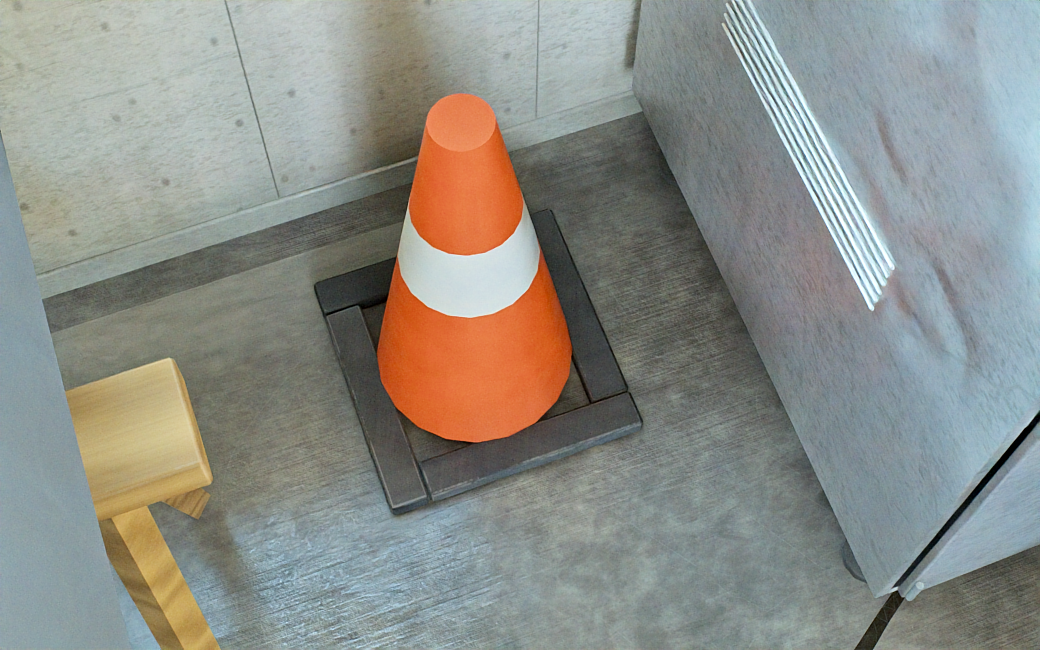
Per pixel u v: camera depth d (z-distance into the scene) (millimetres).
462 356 1421
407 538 1526
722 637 1484
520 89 1628
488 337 1399
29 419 722
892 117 1034
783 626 1489
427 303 1368
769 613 1495
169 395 944
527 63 1589
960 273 1010
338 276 1631
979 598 1503
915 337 1117
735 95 1329
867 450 1293
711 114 1410
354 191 1680
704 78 1396
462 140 1188
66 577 687
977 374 1033
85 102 1383
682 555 1520
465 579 1508
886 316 1158
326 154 1605
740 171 1383
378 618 1490
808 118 1183
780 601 1500
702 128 1450
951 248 1011
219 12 1341
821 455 1417
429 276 1333
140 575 1007
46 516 696
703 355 1617
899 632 1487
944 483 1151
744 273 1469
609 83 1684
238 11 1350
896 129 1034
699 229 1684
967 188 960
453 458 1540
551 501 1544
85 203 1523
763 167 1319
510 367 1454
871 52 1033
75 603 683
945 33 922
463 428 1529
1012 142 885
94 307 1636
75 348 1615
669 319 1635
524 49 1564
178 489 946
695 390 1599
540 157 1724
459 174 1206
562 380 1566
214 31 1362
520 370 1467
